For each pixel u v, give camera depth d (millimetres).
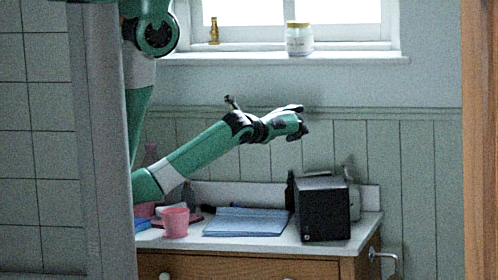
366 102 3822
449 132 3761
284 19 3949
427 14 3717
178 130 3990
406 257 3878
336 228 3580
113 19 3028
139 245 3687
